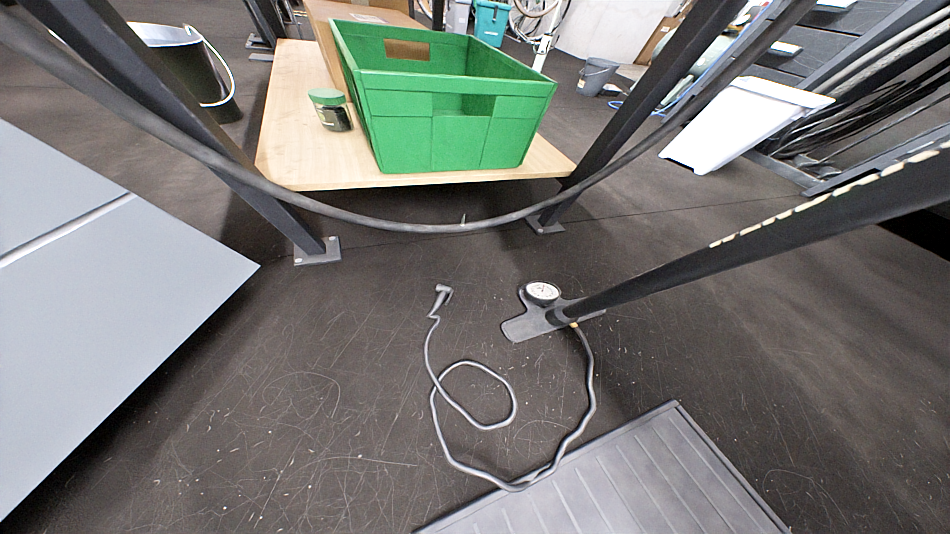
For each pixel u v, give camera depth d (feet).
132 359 0.813
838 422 1.440
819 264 2.429
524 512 1.017
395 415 1.183
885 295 2.252
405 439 1.129
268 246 1.715
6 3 4.276
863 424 1.452
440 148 1.281
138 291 0.776
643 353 1.562
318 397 1.189
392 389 1.252
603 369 1.461
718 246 0.654
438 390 1.229
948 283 2.508
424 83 0.957
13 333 0.572
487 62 1.518
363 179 1.309
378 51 1.562
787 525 1.108
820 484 1.227
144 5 5.363
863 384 1.625
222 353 1.256
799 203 3.255
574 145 3.518
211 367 1.211
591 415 1.264
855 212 0.446
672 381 1.469
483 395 1.288
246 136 2.569
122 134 2.318
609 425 1.274
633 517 1.048
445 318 1.540
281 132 1.507
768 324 1.850
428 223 2.077
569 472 1.121
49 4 0.509
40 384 0.635
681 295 1.924
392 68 1.669
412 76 0.923
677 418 1.330
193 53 2.134
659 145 3.956
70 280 0.633
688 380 1.486
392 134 1.135
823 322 1.936
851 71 2.806
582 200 2.616
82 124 2.337
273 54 4.374
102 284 0.692
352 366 1.296
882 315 2.075
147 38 2.314
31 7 0.507
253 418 1.107
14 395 0.600
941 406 1.595
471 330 1.512
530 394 1.321
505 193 2.513
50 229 0.580
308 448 1.066
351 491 0.999
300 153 1.389
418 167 1.363
